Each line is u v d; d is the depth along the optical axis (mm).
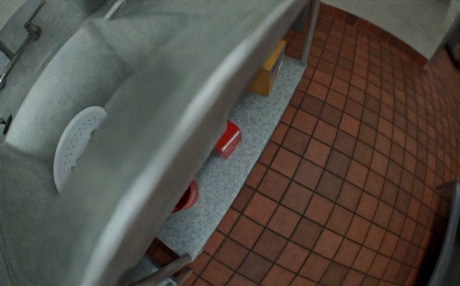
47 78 325
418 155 786
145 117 141
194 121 127
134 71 557
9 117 266
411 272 474
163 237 735
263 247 820
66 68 371
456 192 394
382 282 540
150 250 892
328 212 825
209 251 853
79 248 95
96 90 510
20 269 89
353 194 829
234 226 893
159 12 230
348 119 1012
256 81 870
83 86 456
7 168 219
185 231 735
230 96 159
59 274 91
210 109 138
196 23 189
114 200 107
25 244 139
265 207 905
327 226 796
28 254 129
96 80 492
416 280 419
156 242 911
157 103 144
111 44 440
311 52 1294
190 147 138
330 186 879
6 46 180
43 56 329
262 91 920
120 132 140
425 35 761
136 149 120
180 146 124
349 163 906
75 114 470
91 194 121
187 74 152
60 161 421
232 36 154
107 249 95
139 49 377
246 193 954
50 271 92
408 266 509
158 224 356
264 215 889
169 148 118
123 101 155
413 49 1012
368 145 919
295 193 905
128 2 311
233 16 184
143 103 148
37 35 268
